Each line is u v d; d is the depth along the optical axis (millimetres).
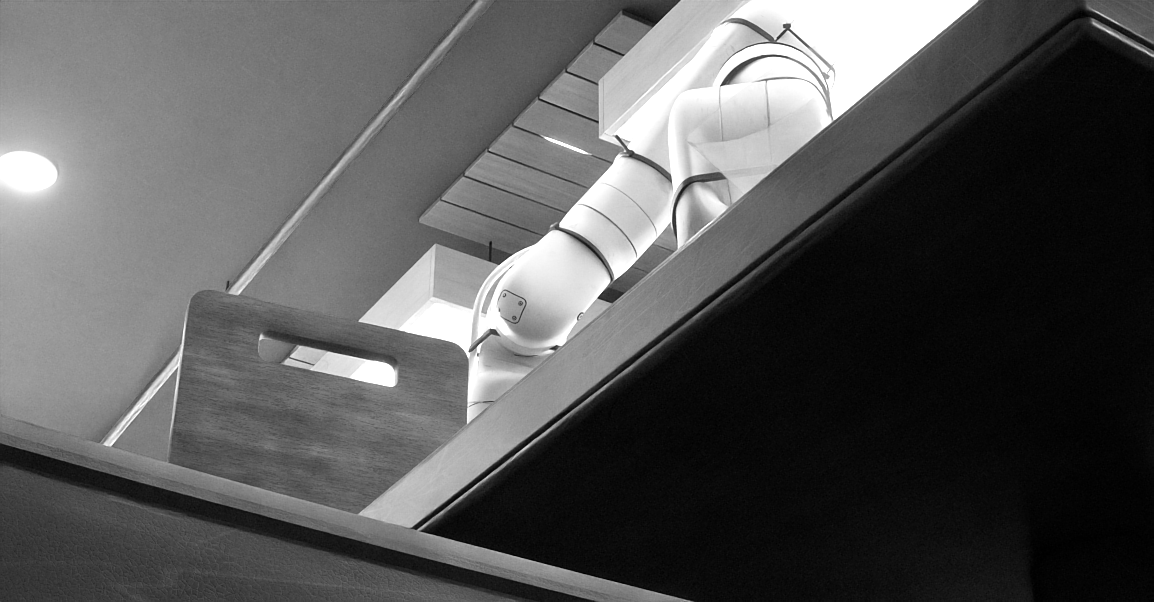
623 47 4038
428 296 4411
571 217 1510
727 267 717
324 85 4171
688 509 867
